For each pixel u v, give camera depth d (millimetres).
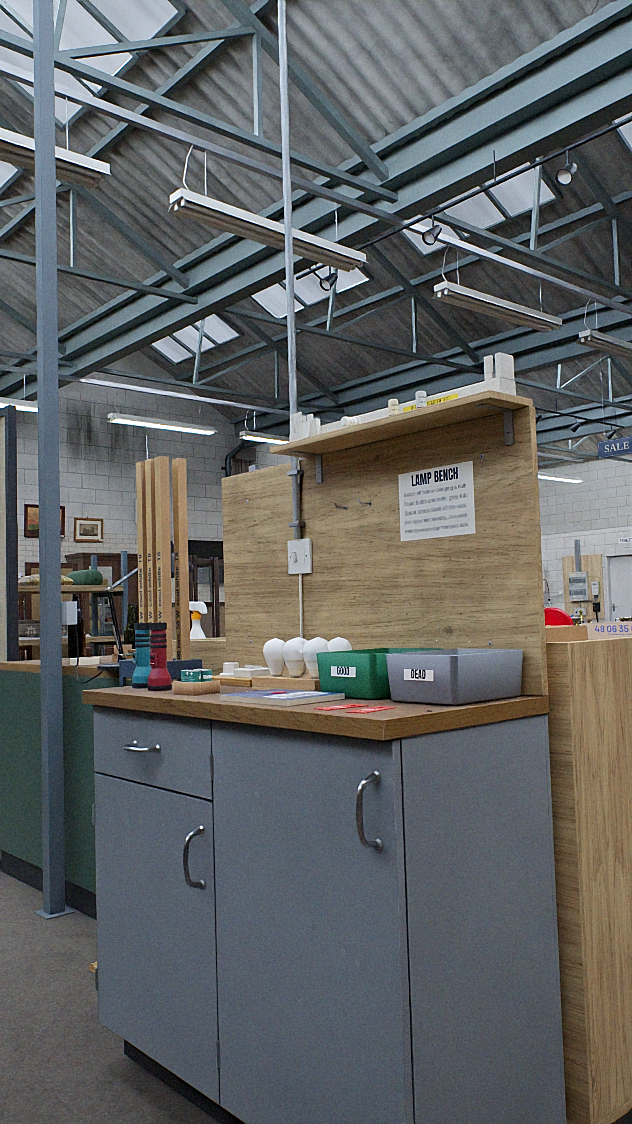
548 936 1647
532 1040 1595
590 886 1705
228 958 1740
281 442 12562
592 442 19560
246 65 6198
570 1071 1688
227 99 6560
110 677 3086
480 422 1804
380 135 6376
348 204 6209
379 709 1533
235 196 7446
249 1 5779
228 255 7993
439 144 6105
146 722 1992
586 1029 1665
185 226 8008
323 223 7159
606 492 19876
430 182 6351
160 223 8049
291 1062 1589
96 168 4857
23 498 12824
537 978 1617
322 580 2163
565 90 5413
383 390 12665
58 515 3338
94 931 3046
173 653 2780
